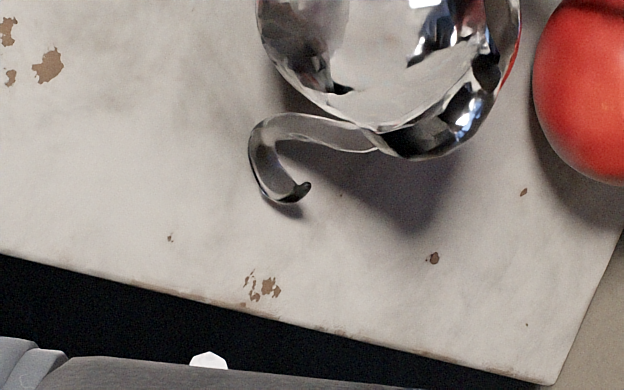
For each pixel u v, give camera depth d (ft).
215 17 0.957
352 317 1.149
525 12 1.159
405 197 1.141
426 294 1.199
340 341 1.848
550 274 1.304
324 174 1.074
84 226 0.946
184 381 0.203
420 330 1.210
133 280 0.990
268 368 1.950
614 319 1.515
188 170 0.987
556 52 1.080
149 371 0.205
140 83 0.936
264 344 1.971
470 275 1.228
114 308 2.299
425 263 1.184
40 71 0.884
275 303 1.086
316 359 1.876
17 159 0.895
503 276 1.259
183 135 0.974
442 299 1.215
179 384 0.202
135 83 0.933
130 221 0.970
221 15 0.960
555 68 1.081
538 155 1.233
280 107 1.022
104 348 2.291
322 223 1.090
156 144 0.962
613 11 1.047
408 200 1.144
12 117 0.882
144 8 0.918
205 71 0.967
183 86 0.960
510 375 1.321
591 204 1.308
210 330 2.078
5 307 2.590
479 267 1.233
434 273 1.196
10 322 2.560
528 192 1.241
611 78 1.035
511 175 1.218
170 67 0.947
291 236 1.073
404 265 1.168
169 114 0.960
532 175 1.237
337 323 1.139
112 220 0.959
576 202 1.292
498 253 1.243
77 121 0.914
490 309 1.263
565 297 1.331
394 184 1.127
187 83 0.961
